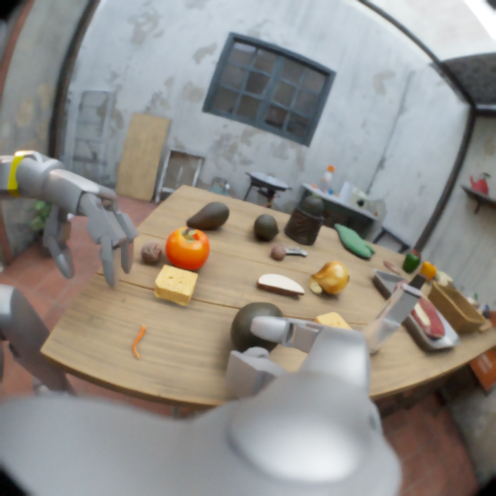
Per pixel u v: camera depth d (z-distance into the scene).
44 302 0.755
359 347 0.094
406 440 0.633
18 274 0.767
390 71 1.780
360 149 2.349
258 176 2.015
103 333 0.186
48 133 0.875
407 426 0.723
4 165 0.121
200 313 0.269
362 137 2.269
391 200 2.162
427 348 0.318
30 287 0.763
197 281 0.325
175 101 1.939
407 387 0.242
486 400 0.527
